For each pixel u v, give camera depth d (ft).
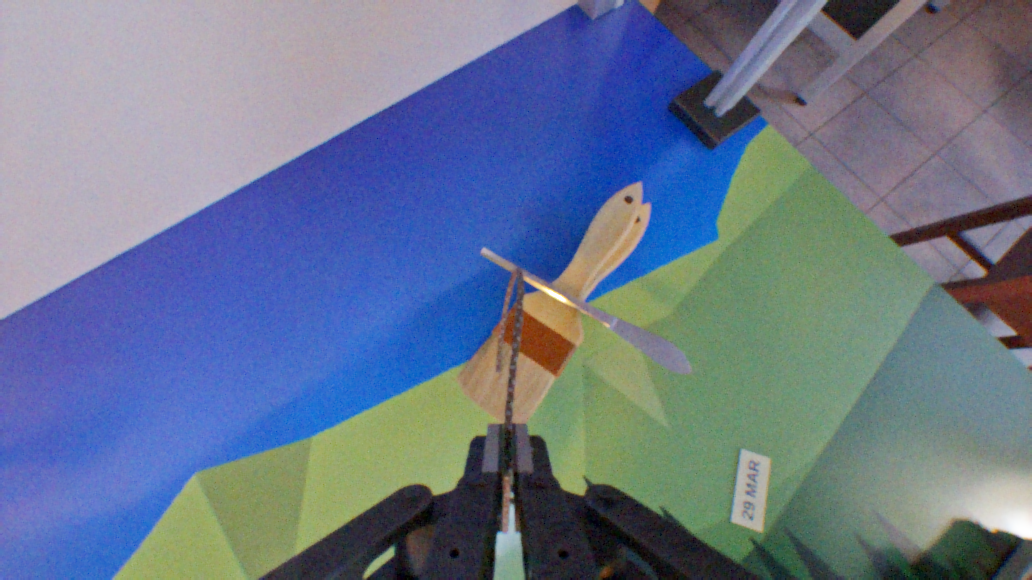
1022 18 4.615
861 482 0.796
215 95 0.717
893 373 0.862
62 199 0.700
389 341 0.840
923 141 4.056
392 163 0.963
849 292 0.913
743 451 0.801
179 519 0.732
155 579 0.704
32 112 0.575
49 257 0.774
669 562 0.241
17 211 0.671
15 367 0.796
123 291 0.848
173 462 0.758
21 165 0.620
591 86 1.052
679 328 0.873
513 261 0.902
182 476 0.752
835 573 0.748
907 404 0.844
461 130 0.997
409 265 0.890
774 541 0.760
